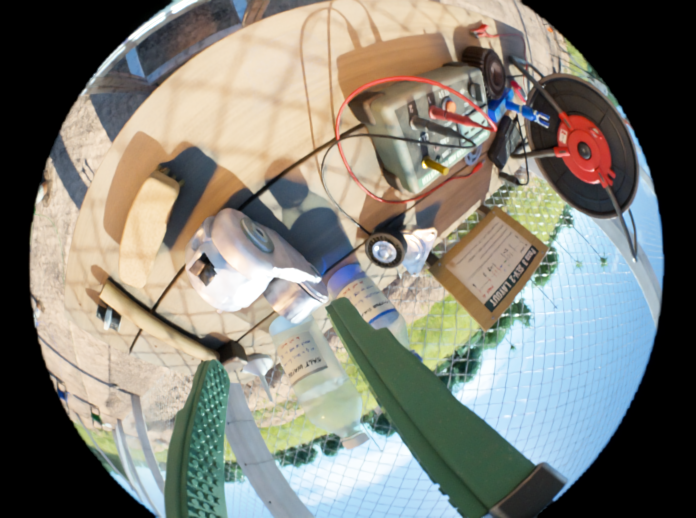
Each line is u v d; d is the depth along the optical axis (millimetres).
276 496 344
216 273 132
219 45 69
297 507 334
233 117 130
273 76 120
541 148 267
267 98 134
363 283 312
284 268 177
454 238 2102
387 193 284
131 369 837
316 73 134
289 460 33456
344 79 149
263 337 358
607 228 353
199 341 277
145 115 75
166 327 204
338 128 183
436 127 140
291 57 112
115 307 128
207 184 158
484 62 133
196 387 61
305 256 286
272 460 511
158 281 180
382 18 96
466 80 141
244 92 119
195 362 303
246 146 156
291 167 201
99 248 103
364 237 321
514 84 206
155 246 125
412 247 301
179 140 114
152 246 123
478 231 435
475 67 134
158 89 66
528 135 275
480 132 205
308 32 95
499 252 389
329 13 81
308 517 301
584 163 158
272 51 99
